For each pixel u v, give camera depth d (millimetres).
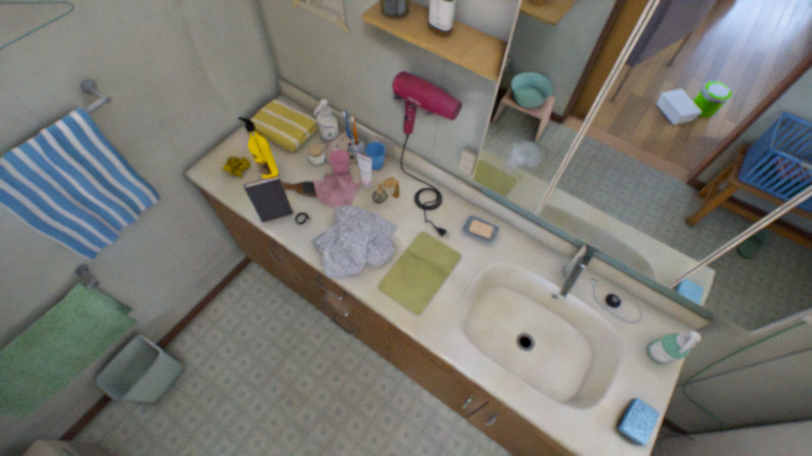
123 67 1164
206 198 1681
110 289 1534
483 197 1407
